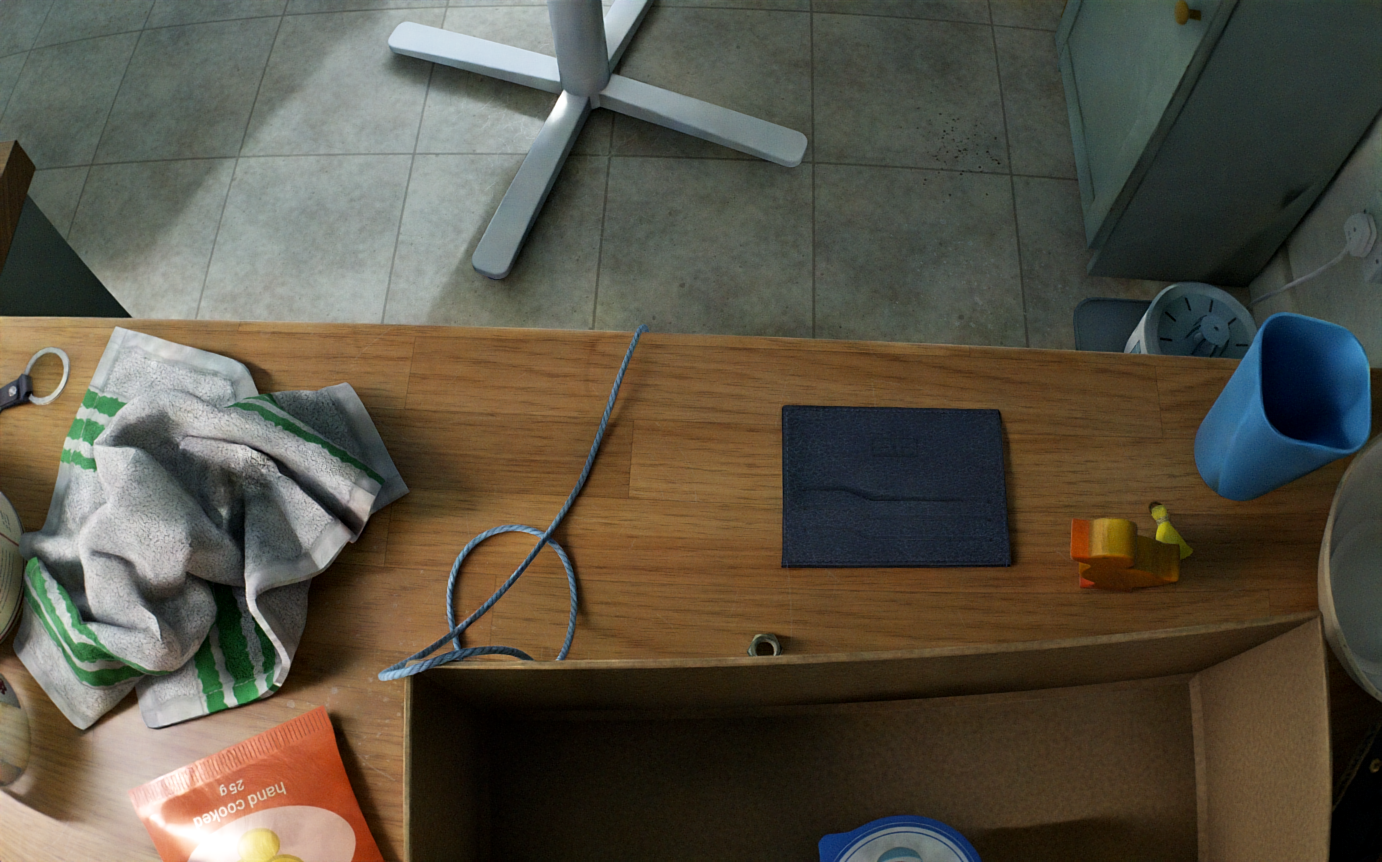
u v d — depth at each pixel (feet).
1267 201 4.523
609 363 1.837
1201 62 3.743
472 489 1.755
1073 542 1.539
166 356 1.828
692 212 5.410
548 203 5.436
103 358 1.833
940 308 5.209
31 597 1.592
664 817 1.550
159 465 1.577
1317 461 1.478
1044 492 1.748
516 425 1.796
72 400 1.816
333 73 5.782
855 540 1.707
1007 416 1.799
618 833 1.540
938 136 5.585
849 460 1.756
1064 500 1.743
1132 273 5.221
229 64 5.838
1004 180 5.485
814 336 5.155
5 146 2.050
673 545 1.720
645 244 5.343
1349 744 1.563
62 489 1.734
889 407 1.793
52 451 1.778
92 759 1.567
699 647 1.660
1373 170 3.988
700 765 1.579
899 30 5.858
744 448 1.780
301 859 1.482
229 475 1.676
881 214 5.405
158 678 1.615
